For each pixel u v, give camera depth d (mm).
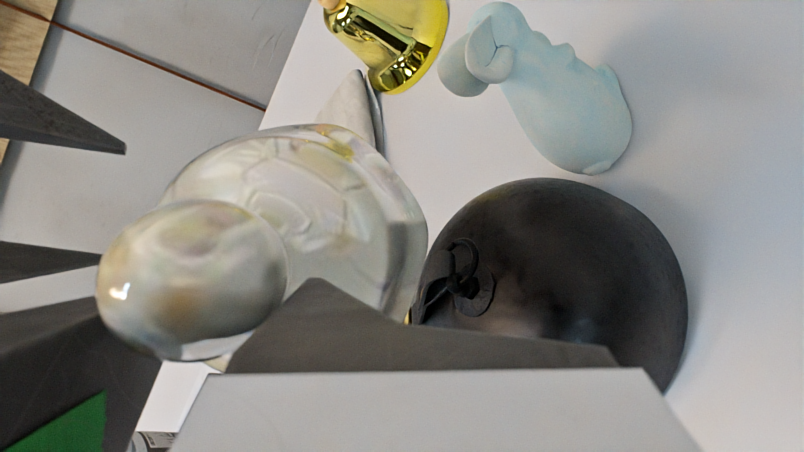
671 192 286
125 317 66
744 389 244
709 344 257
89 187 1036
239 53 1097
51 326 73
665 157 293
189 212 76
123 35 982
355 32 430
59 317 78
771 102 262
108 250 72
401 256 154
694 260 271
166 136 1077
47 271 142
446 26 443
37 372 67
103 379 82
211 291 70
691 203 278
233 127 1140
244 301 76
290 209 122
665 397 266
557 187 271
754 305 248
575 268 242
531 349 59
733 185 266
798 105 254
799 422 227
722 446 244
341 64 545
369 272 131
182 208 78
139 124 1045
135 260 67
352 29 428
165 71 1038
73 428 73
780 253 246
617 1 336
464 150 399
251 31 1095
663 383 258
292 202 123
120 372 87
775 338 240
